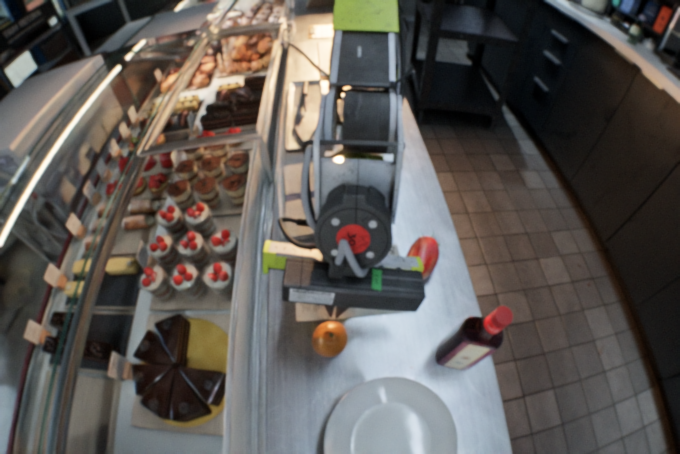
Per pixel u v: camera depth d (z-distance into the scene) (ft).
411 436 1.115
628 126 3.531
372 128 0.824
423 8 5.588
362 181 0.843
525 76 6.028
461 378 1.334
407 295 0.848
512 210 5.216
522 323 4.037
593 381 3.417
